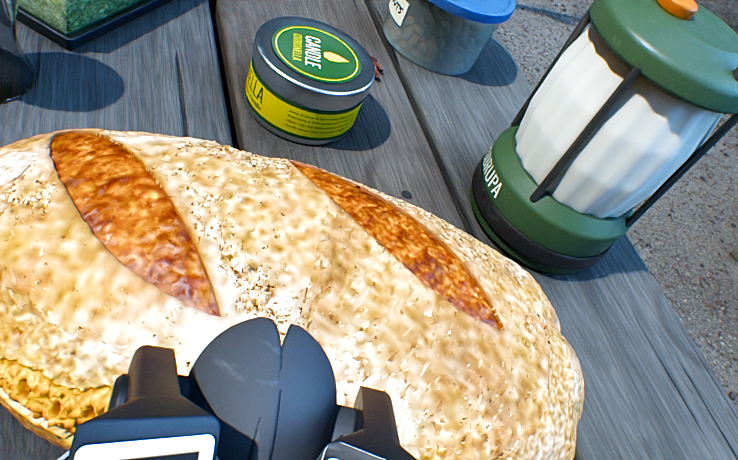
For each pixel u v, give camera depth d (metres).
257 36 0.381
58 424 0.200
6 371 0.197
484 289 0.249
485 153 0.431
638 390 0.368
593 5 0.331
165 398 0.085
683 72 0.293
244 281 0.205
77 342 0.191
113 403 0.101
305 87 0.366
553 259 0.387
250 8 0.488
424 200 0.411
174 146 0.245
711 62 0.297
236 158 0.249
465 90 0.528
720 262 1.916
